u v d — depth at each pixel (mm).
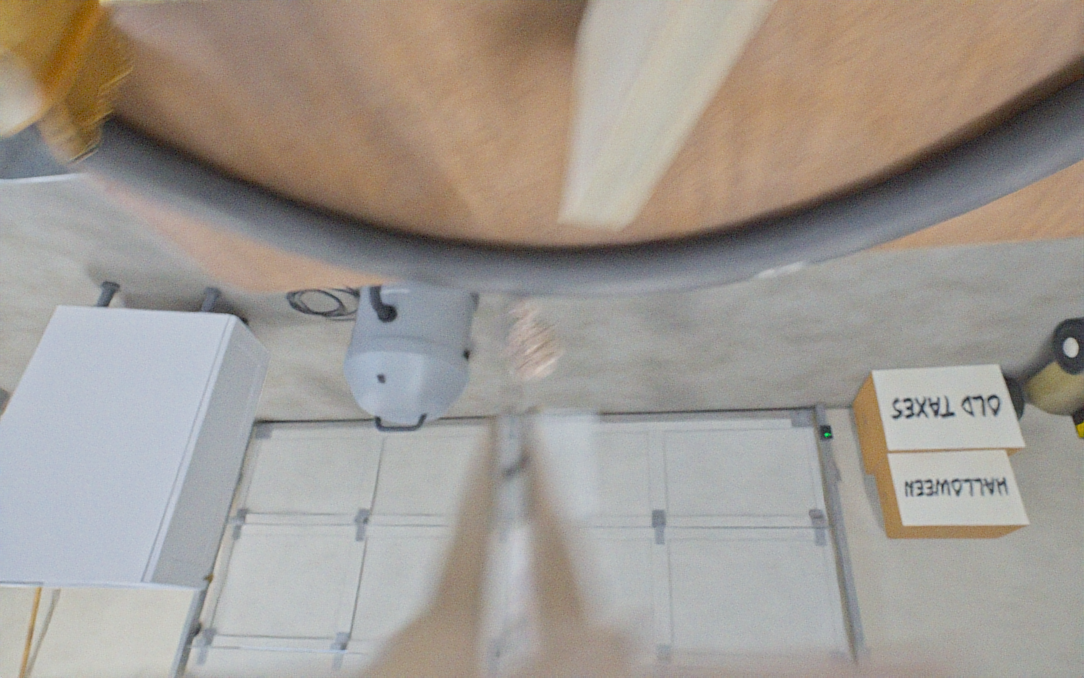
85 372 1784
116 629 2882
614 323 2097
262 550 2893
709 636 2409
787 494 2603
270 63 291
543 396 2746
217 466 1842
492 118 318
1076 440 2546
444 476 2907
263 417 3162
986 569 2389
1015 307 1915
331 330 2217
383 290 1651
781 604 2417
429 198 378
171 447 1697
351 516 2887
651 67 162
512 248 415
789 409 2767
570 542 136
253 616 2756
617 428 2861
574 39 275
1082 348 1904
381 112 317
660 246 401
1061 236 393
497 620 2564
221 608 2799
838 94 297
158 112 322
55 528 1587
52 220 1666
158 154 325
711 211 381
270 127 328
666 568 2545
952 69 283
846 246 353
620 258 401
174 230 417
